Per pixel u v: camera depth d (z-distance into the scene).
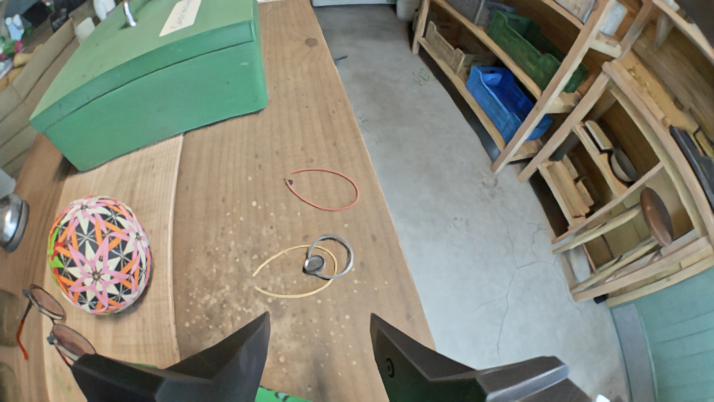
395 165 1.370
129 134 0.205
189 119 0.230
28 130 0.758
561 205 1.111
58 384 0.092
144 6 0.224
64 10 0.849
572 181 1.083
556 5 0.685
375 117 1.537
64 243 0.091
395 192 1.289
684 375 0.403
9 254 0.131
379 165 1.362
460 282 1.087
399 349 0.080
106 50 0.162
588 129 0.915
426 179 1.343
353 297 0.182
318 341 0.164
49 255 0.088
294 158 0.238
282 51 0.330
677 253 0.485
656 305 0.692
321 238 0.196
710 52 0.222
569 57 0.729
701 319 0.406
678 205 0.595
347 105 0.279
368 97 1.627
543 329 0.980
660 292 0.678
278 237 0.200
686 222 0.553
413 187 1.312
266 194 0.217
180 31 0.167
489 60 1.540
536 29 1.105
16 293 0.114
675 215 0.614
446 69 1.624
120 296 0.121
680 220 0.586
